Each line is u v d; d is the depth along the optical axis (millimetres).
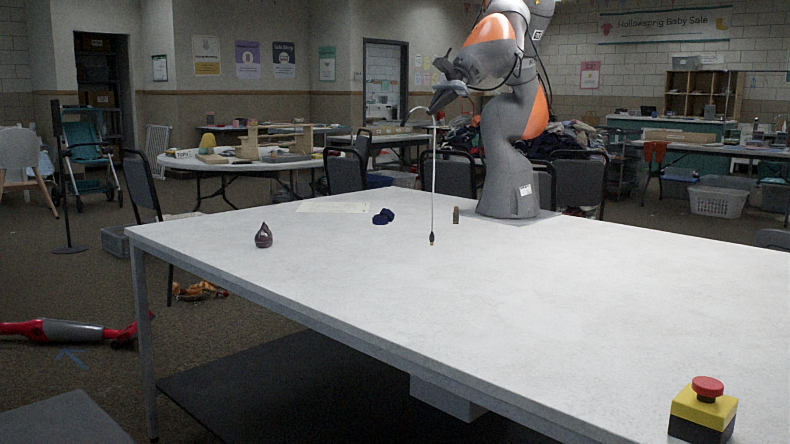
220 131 7804
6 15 8219
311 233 1911
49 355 2798
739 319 1209
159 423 2246
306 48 9455
